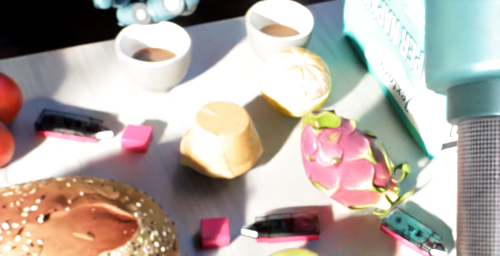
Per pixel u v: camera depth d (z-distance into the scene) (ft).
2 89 2.640
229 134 2.593
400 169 2.759
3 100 2.639
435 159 2.978
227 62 3.148
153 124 2.854
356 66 3.266
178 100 2.958
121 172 2.681
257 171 2.787
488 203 1.306
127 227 2.192
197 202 2.649
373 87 3.196
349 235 2.664
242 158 2.662
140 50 2.961
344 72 3.228
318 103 2.914
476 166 1.325
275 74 2.850
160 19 2.497
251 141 2.673
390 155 2.952
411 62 2.901
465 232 1.340
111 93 2.924
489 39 1.259
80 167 2.665
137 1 2.545
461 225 1.352
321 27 3.403
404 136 3.034
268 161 2.828
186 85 3.020
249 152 2.679
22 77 2.902
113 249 2.136
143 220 2.239
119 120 2.840
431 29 1.349
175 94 2.977
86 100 2.878
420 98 2.903
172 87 2.986
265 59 3.107
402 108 3.054
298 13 3.179
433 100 2.822
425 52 1.382
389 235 2.691
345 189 2.603
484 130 1.318
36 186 2.166
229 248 2.545
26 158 2.652
